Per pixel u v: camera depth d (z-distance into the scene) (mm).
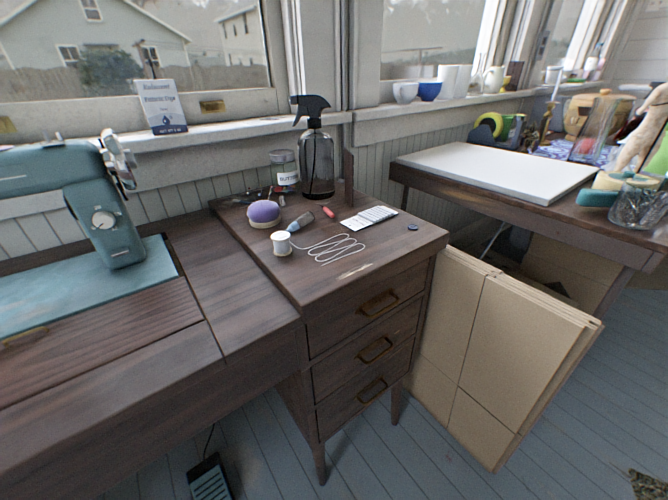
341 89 841
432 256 585
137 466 355
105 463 325
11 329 385
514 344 537
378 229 572
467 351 663
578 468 859
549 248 1180
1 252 567
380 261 479
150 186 656
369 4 778
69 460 297
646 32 1890
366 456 896
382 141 1025
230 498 787
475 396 722
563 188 744
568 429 951
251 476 856
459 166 918
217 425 981
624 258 595
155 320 400
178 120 607
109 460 326
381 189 1156
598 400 1030
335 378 563
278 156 679
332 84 814
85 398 306
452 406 849
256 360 402
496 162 947
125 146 561
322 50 756
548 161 946
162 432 356
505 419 666
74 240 628
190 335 376
